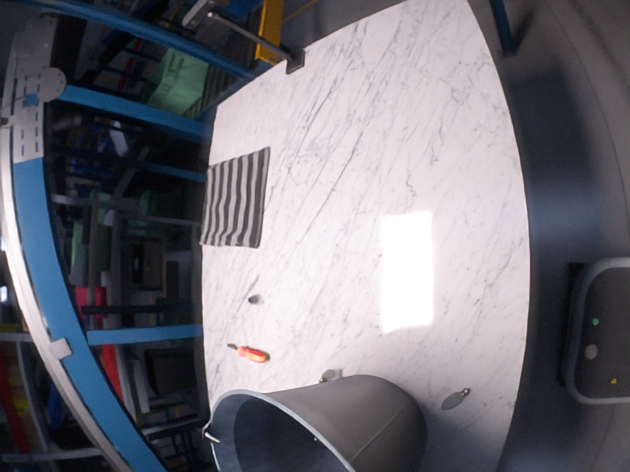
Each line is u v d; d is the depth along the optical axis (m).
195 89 1.596
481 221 0.357
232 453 0.360
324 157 0.557
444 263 0.389
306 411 0.265
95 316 1.207
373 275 0.465
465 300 0.362
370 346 0.454
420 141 0.426
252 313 0.666
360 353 0.465
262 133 0.703
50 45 0.532
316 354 0.528
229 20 0.468
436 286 0.393
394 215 0.449
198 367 2.145
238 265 0.717
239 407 0.357
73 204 1.440
